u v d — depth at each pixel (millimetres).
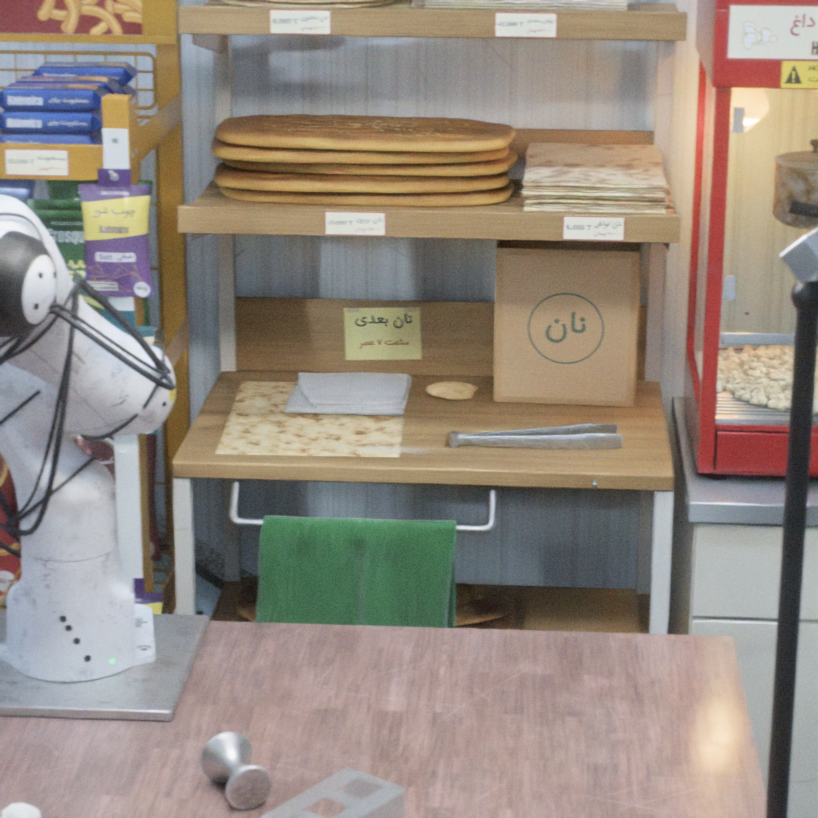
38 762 2287
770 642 3014
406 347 3416
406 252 3420
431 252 3417
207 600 3618
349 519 2981
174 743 2331
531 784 2244
